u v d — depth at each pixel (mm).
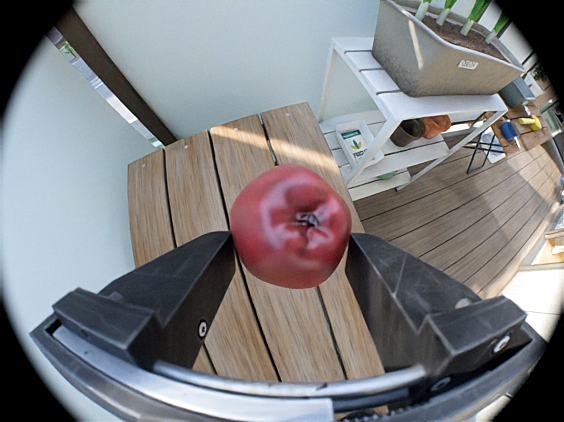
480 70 193
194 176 293
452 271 925
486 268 909
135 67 270
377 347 57
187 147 306
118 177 317
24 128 98
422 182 1060
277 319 243
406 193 1046
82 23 121
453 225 991
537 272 658
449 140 1138
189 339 52
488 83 236
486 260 922
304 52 384
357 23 316
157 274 63
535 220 959
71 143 194
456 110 277
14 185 89
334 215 82
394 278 62
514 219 976
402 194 1045
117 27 173
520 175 1070
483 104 287
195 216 278
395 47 232
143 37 221
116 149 320
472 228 981
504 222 976
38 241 118
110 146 300
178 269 68
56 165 162
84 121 223
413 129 560
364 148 578
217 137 308
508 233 954
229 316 244
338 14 290
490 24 232
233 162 296
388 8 187
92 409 84
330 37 351
